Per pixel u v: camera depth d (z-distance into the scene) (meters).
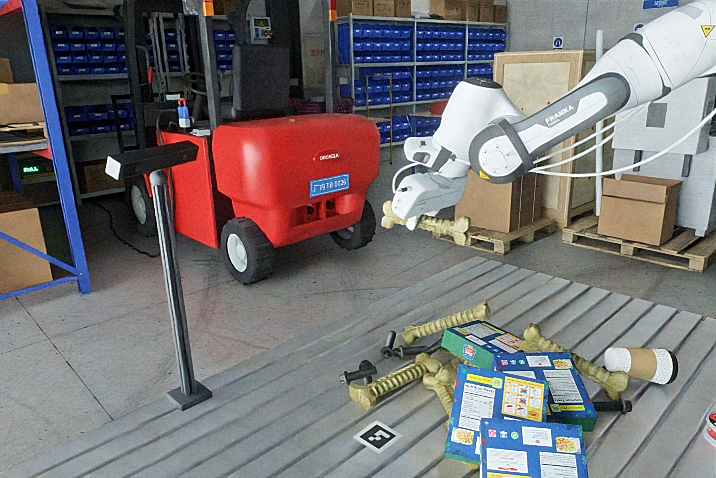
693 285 3.407
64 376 2.594
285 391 0.977
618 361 0.935
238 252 3.614
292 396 0.958
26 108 3.367
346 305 3.272
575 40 10.556
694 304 3.146
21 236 3.583
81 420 2.260
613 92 0.795
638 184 3.783
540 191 4.439
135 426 0.892
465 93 0.936
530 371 0.873
